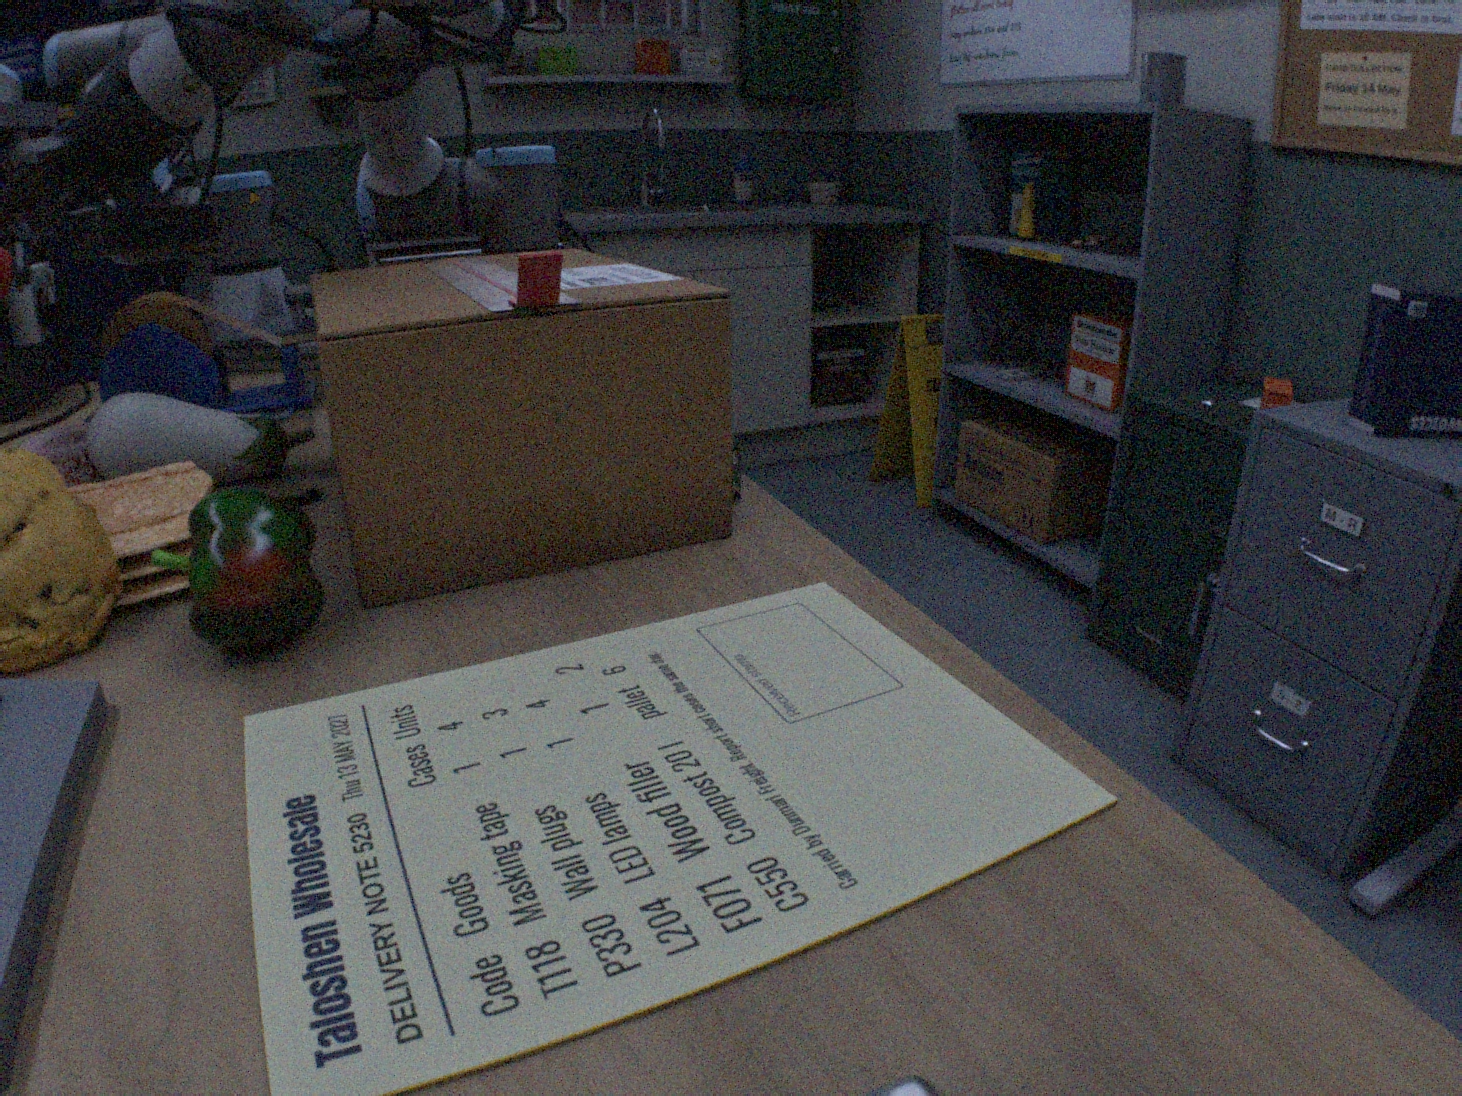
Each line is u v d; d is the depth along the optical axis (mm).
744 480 641
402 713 370
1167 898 272
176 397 790
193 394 797
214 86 452
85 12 2225
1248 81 1803
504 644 431
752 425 3132
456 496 463
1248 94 1814
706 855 296
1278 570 1382
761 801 322
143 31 781
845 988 247
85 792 311
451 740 354
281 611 398
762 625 444
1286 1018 221
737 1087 216
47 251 588
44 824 270
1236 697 1500
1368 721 1243
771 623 445
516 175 917
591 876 286
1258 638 1439
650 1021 236
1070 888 280
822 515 2837
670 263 2797
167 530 466
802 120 3347
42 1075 194
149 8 2311
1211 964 244
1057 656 2040
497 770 337
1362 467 1204
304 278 2857
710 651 421
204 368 792
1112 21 2124
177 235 532
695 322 488
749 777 335
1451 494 1067
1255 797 1477
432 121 2831
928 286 3175
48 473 437
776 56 3059
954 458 2757
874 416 3398
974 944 260
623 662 412
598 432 486
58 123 2323
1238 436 1611
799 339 3079
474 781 330
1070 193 2375
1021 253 2209
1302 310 1823
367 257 2919
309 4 447
